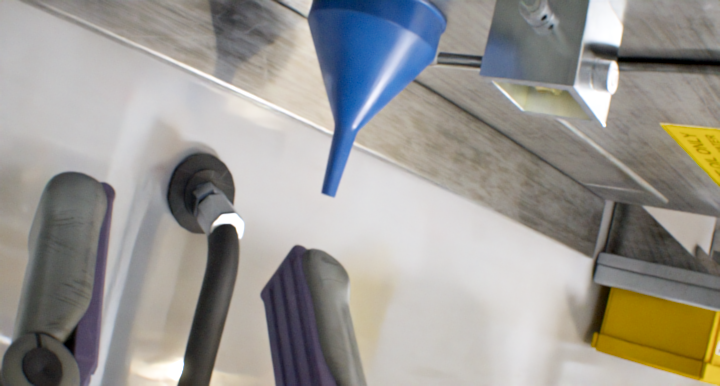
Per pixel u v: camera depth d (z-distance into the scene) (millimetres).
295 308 131
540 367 794
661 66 371
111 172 442
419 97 591
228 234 437
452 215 659
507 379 752
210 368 428
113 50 432
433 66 535
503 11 336
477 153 648
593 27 315
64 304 98
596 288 857
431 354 664
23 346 89
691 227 1050
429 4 409
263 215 524
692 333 743
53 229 106
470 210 675
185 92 470
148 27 430
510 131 653
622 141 532
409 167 593
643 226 841
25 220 407
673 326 764
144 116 453
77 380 91
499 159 670
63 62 411
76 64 417
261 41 486
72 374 91
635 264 799
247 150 508
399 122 580
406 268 628
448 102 615
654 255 819
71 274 102
